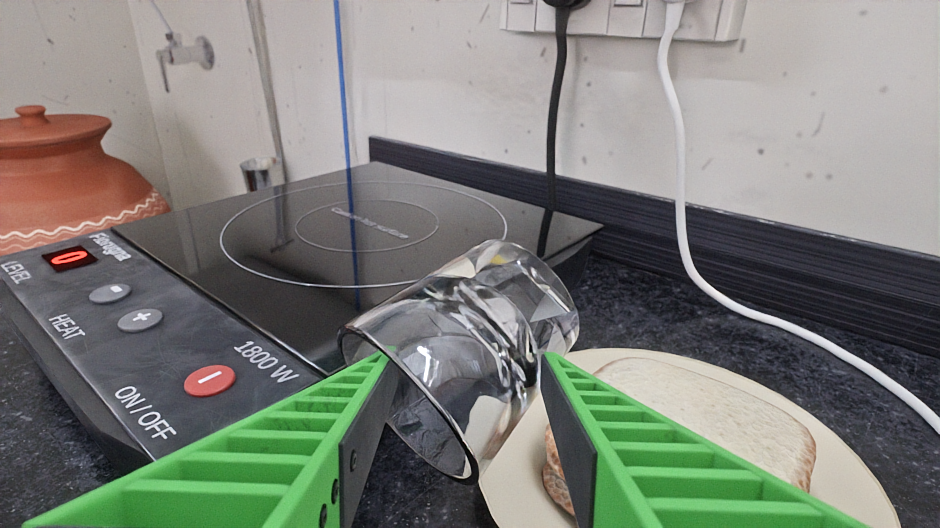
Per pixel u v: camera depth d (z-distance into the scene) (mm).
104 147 995
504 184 571
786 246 423
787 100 401
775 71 400
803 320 431
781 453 238
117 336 288
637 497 90
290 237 407
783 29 389
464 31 553
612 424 123
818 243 409
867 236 399
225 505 90
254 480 101
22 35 861
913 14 345
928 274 374
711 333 413
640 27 414
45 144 652
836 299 414
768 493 97
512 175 561
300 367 266
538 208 470
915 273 378
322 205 470
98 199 686
